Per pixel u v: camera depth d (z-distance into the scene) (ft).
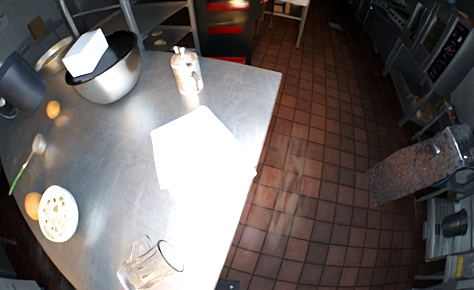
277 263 2.939
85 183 1.023
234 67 1.737
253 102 1.475
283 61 6.584
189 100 1.485
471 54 1.609
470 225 1.472
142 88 1.581
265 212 3.592
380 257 2.683
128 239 0.845
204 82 1.611
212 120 1.268
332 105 5.347
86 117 1.383
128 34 1.438
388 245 2.818
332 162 4.240
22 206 0.759
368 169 4.071
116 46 1.390
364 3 8.684
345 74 6.323
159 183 1.077
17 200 0.770
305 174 4.082
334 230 3.264
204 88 1.566
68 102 1.510
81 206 0.916
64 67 1.920
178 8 2.943
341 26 9.263
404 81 5.067
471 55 1.624
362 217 3.358
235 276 2.791
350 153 4.371
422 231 2.772
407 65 5.573
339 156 4.330
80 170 1.077
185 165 1.096
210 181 1.059
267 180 4.015
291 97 5.494
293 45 7.334
